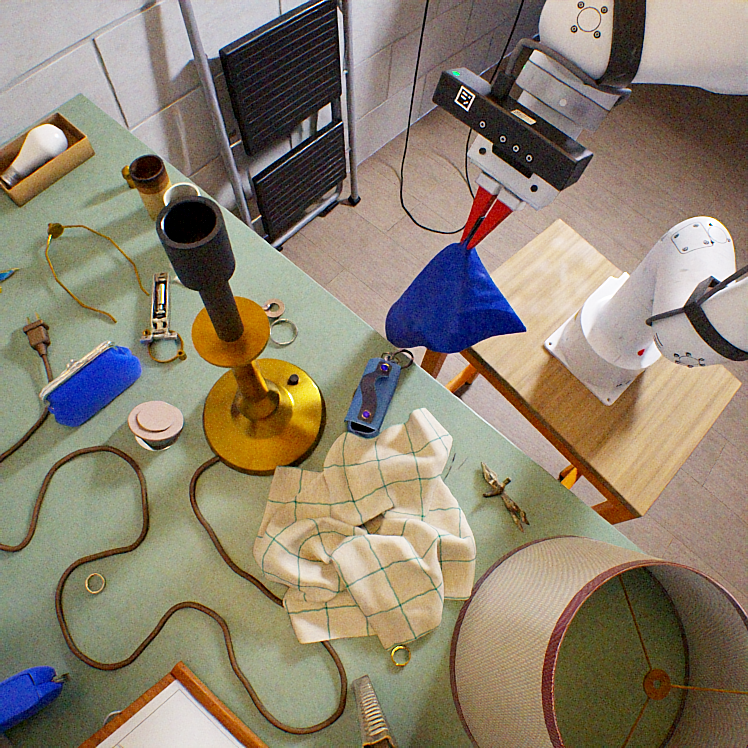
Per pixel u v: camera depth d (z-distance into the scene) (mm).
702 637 491
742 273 393
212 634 507
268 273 670
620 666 527
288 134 1347
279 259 679
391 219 1660
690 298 456
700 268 487
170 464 567
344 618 524
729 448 1467
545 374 740
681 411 739
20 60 690
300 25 1016
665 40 294
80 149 695
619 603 553
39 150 662
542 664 378
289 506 549
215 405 577
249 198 1405
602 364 683
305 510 554
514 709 400
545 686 366
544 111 392
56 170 686
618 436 715
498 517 579
